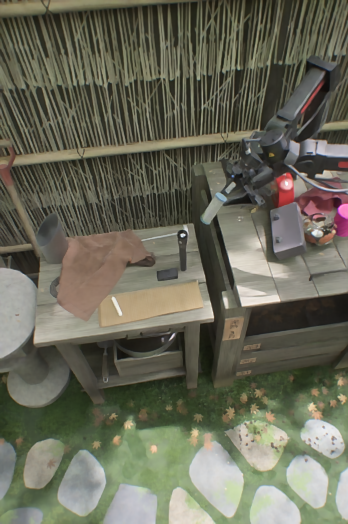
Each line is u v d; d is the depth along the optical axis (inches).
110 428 70.51
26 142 60.75
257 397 73.29
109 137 62.63
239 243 52.80
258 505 63.19
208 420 70.91
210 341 80.13
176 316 49.95
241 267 50.47
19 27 48.19
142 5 46.84
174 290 52.14
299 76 58.82
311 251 51.81
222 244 76.35
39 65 52.14
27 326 53.44
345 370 76.28
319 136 68.90
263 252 51.88
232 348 60.12
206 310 50.39
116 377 68.05
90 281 52.88
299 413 71.51
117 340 64.31
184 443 68.84
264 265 50.60
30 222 75.06
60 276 53.10
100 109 58.53
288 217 51.74
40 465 67.10
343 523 61.61
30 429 70.63
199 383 75.16
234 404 72.64
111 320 49.62
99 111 58.76
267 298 47.69
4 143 57.44
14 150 61.92
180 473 66.09
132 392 74.22
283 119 44.82
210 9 49.81
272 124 44.85
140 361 63.94
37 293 56.83
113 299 50.90
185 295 51.64
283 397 73.25
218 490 64.51
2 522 62.38
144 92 57.42
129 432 69.88
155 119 60.90
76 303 51.16
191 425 70.39
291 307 68.12
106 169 67.65
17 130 59.23
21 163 61.97
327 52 56.41
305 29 53.06
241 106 61.74
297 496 63.86
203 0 47.41
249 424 70.38
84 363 59.59
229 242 52.93
